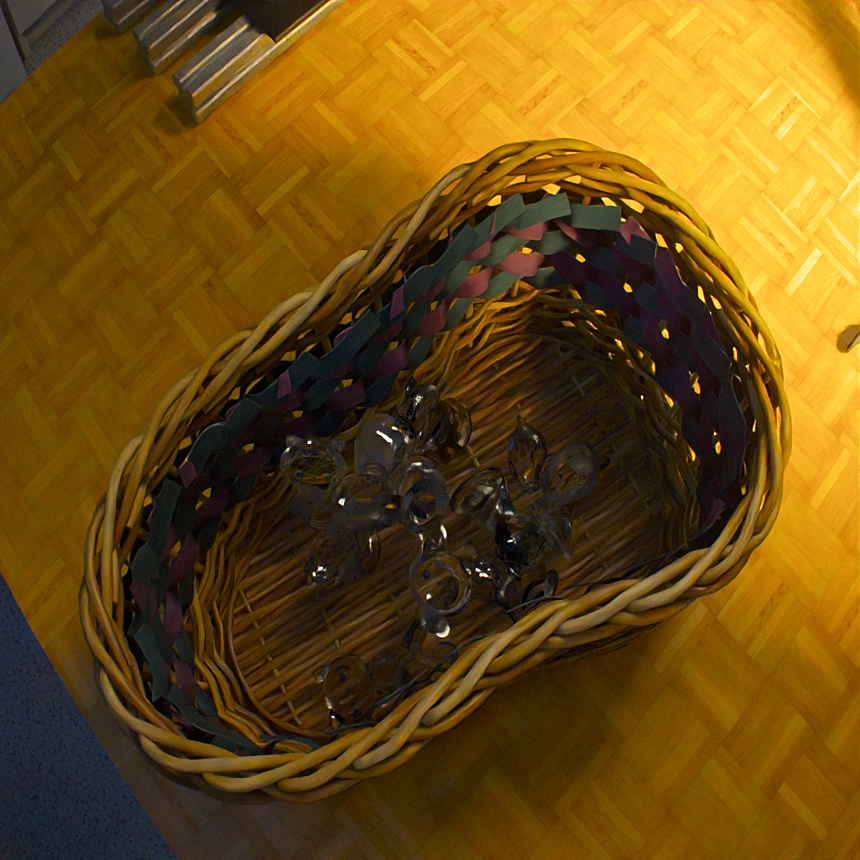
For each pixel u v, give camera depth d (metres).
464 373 0.588
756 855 0.489
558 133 0.660
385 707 0.515
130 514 0.431
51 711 1.316
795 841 0.490
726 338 0.472
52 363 0.599
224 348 0.447
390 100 0.671
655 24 0.700
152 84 0.681
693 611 0.542
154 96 0.677
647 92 0.675
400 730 0.386
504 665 0.396
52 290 0.619
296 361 0.463
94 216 0.639
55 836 1.245
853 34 0.708
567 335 0.594
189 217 0.637
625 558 0.545
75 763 1.289
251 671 0.523
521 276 0.566
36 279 0.622
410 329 0.529
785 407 0.436
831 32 0.707
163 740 0.383
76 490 0.568
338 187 0.644
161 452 0.435
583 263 0.554
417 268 0.514
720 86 0.679
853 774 0.503
